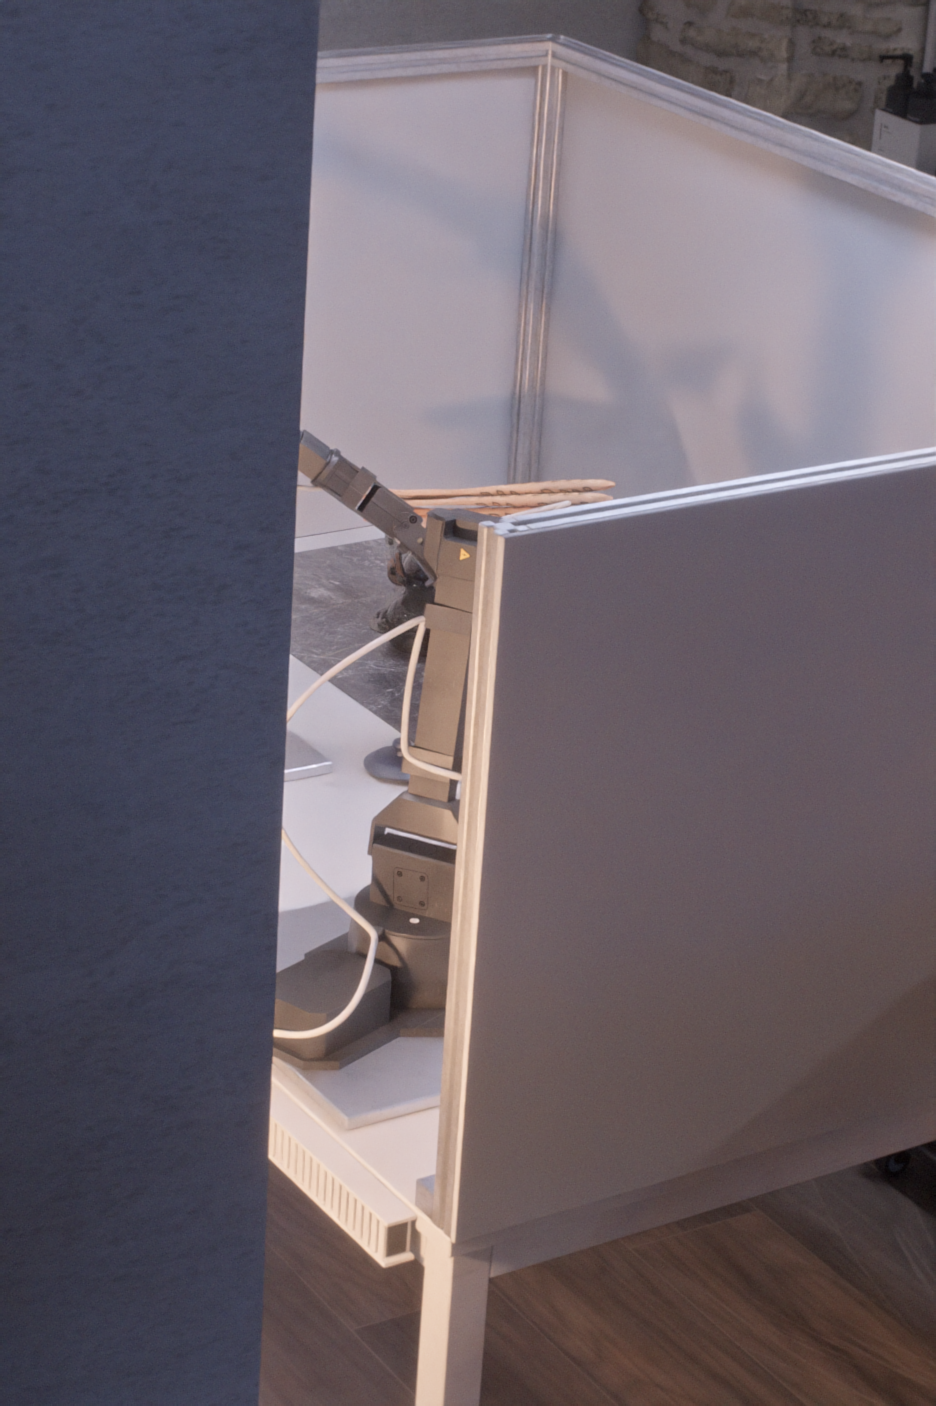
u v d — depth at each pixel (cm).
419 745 304.3
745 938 279.3
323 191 405.0
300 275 122.7
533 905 264.7
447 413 427.7
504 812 259.4
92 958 129.2
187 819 129.2
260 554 126.4
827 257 377.2
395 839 308.1
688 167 396.7
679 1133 283.8
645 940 273.0
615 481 420.9
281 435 124.9
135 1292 136.7
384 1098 292.3
